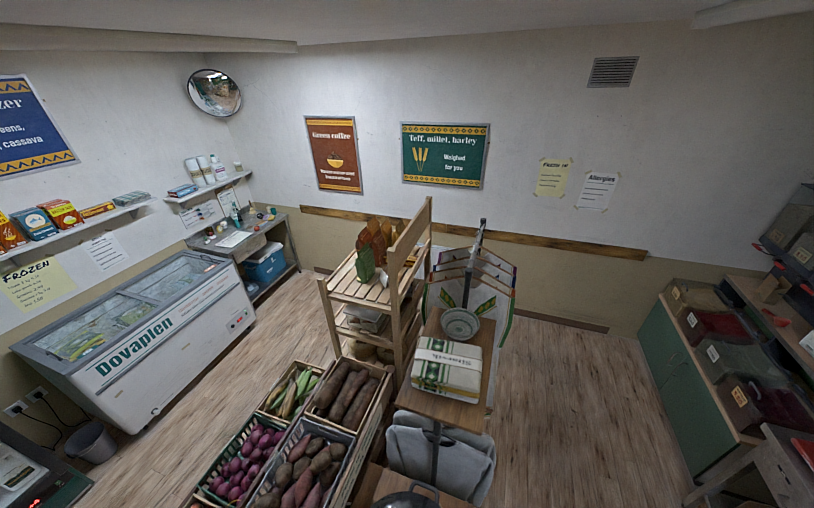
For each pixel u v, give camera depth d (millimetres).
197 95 2570
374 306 1457
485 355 1163
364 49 2270
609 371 2536
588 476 1913
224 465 1456
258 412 1624
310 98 2636
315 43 2284
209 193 3057
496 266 1490
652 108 1875
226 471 1437
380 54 2250
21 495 1641
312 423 1366
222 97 2630
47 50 1873
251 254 3035
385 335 1627
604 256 2483
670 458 1980
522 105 2109
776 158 1801
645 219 2227
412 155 2585
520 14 1174
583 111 2006
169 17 909
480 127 2276
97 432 2123
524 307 3051
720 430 1663
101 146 2195
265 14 929
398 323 1459
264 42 1743
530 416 2244
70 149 2035
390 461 1449
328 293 1551
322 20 1107
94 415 2240
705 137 1862
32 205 1922
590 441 2085
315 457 1243
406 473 1476
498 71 2051
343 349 1901
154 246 2648
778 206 1919
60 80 1947
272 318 3217
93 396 1852
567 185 2288
